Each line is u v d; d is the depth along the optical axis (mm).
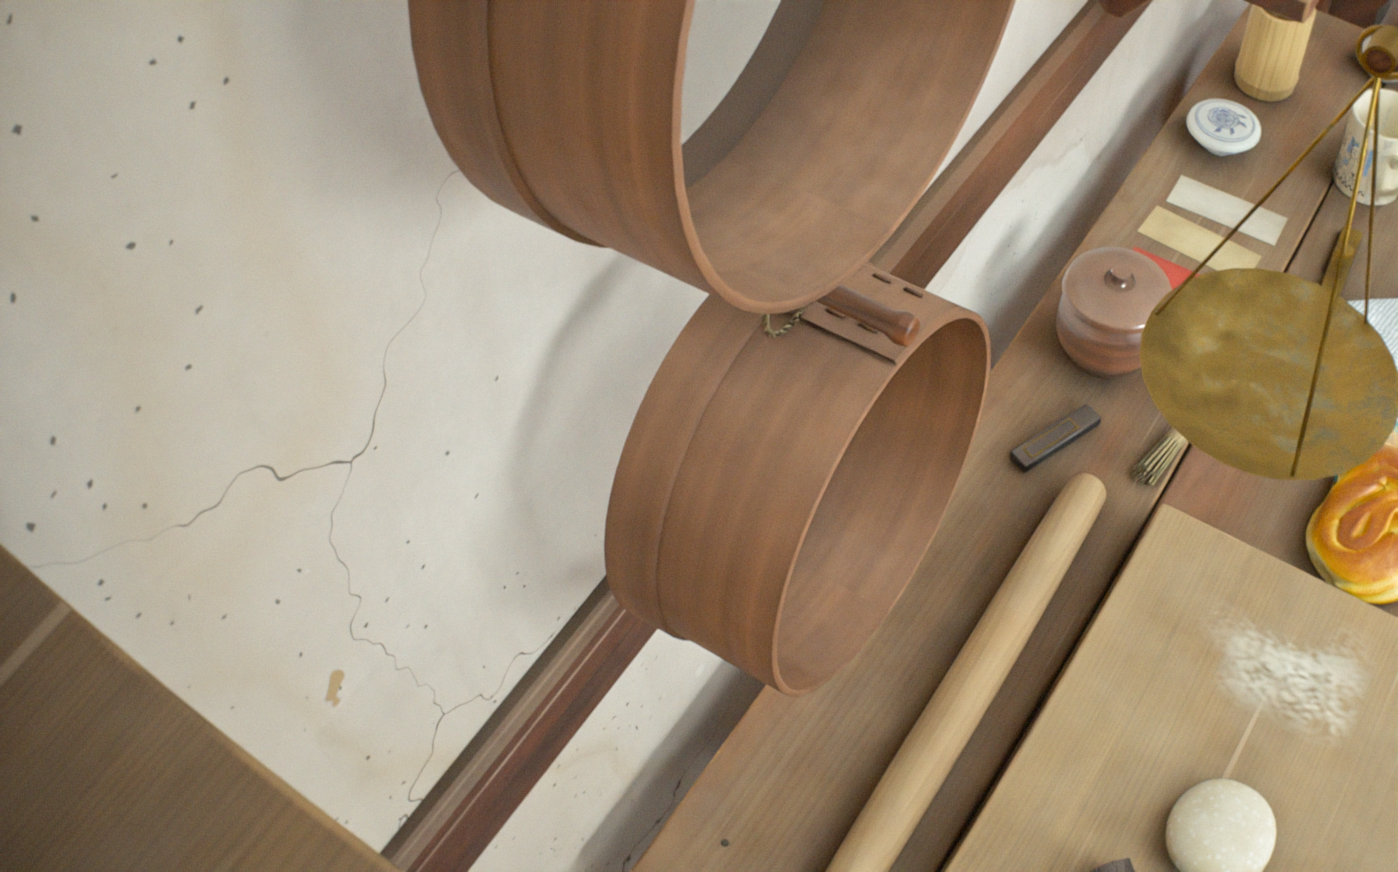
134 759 351
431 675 718
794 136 577
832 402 643
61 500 437
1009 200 1280
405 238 551
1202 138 1451
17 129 362
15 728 354
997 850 978
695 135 581
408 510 636
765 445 643
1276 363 948
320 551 586
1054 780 1012
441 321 598
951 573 1160
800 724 1074
